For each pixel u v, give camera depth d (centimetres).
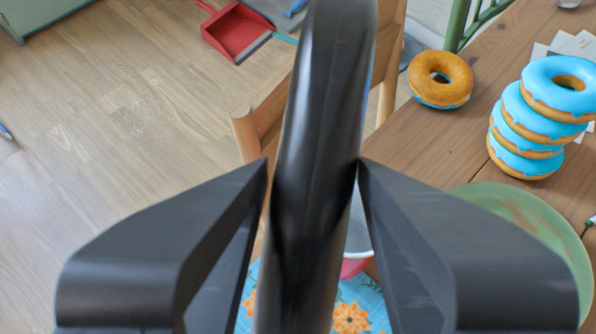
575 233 53.4
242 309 49.6
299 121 12.9
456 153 61.5
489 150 60.2
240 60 171.3
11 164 145.1
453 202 10.0
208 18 183.3
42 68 166.9
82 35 176.4
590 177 60.0
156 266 7.3
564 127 50.4
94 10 184.0
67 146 149.3
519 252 7.6
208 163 147.3
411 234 9.1
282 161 13.2
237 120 52.4
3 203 137.9
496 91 67.5
